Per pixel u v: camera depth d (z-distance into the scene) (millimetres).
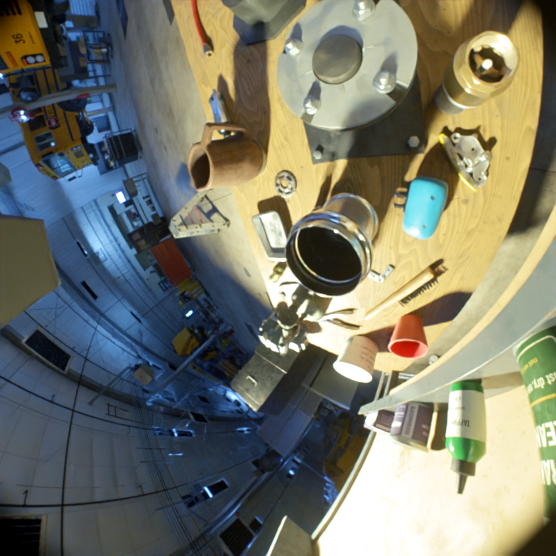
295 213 380
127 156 2579
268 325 778
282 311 265
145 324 9642
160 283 10322
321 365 2418
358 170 222
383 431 202
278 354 1574
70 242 4625
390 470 115
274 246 509
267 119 250
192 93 971
